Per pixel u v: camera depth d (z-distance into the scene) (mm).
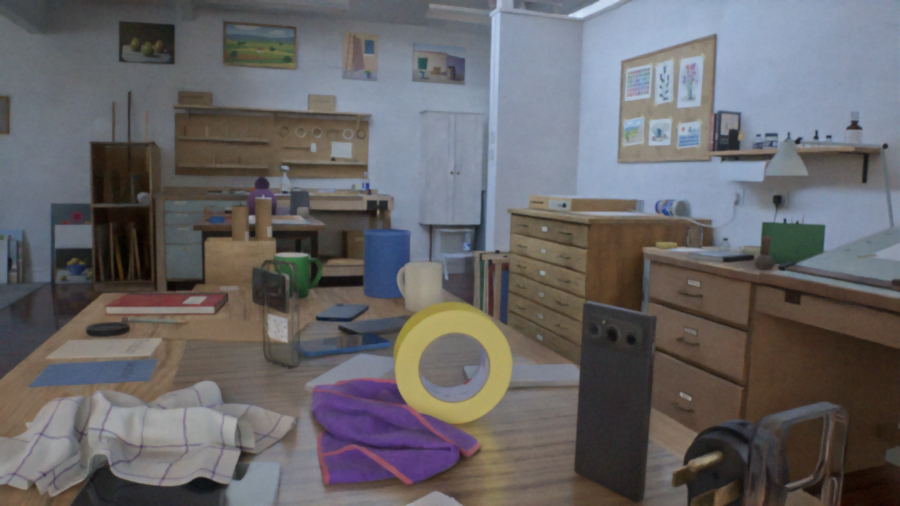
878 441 2278
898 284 1594
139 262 5828
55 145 5766
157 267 5451
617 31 4185
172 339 1034
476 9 5997
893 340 1548
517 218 3927
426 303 1314
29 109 5661
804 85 2756
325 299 1439
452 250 7135
